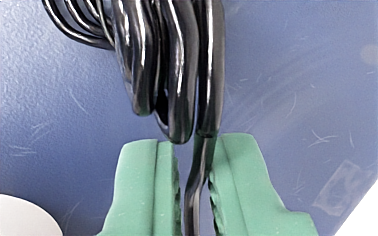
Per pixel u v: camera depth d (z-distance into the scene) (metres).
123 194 0.071
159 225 0.063
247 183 0.073
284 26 0.175
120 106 0.164
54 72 0.150
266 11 0.169
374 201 0.373
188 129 0.062
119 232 0.060
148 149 0.084
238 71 0.177
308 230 0.062
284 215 0.064
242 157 0.082
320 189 0.226
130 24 0.055
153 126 0.172
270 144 0.199
